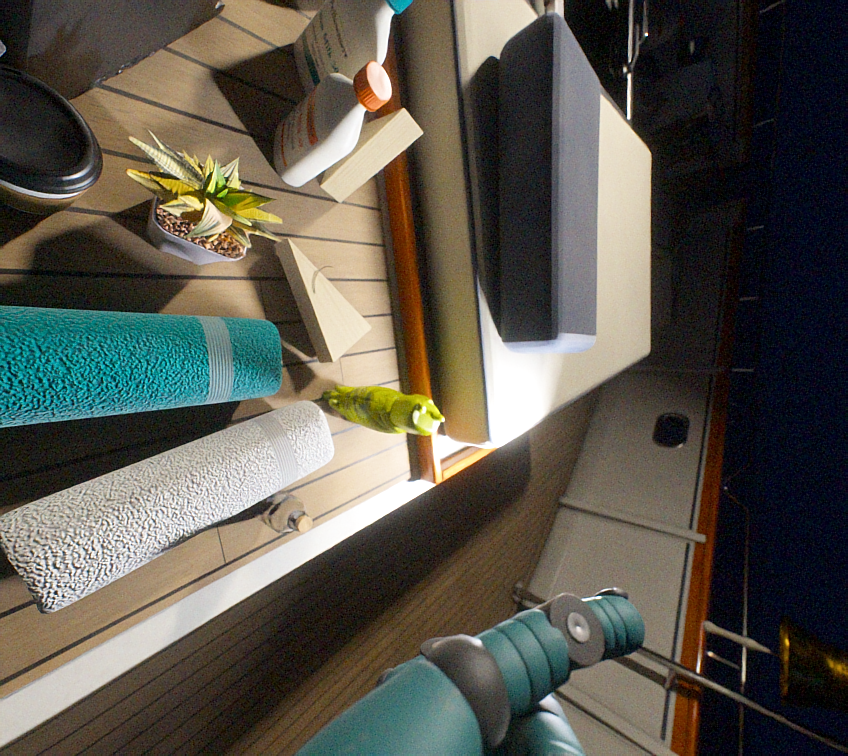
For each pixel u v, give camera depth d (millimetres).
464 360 592
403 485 614
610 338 1020
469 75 506
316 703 1192
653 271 3188
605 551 2265
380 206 547
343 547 1244
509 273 546
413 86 548
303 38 421
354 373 525
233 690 998
